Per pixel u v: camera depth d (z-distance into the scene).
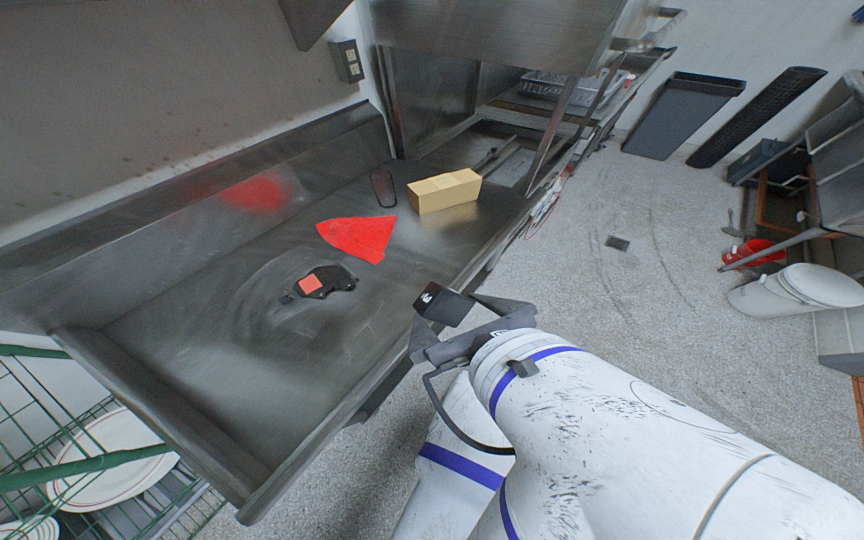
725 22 1.898
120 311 0.666
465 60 1.136
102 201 0.566
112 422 0.706
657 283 1.713
